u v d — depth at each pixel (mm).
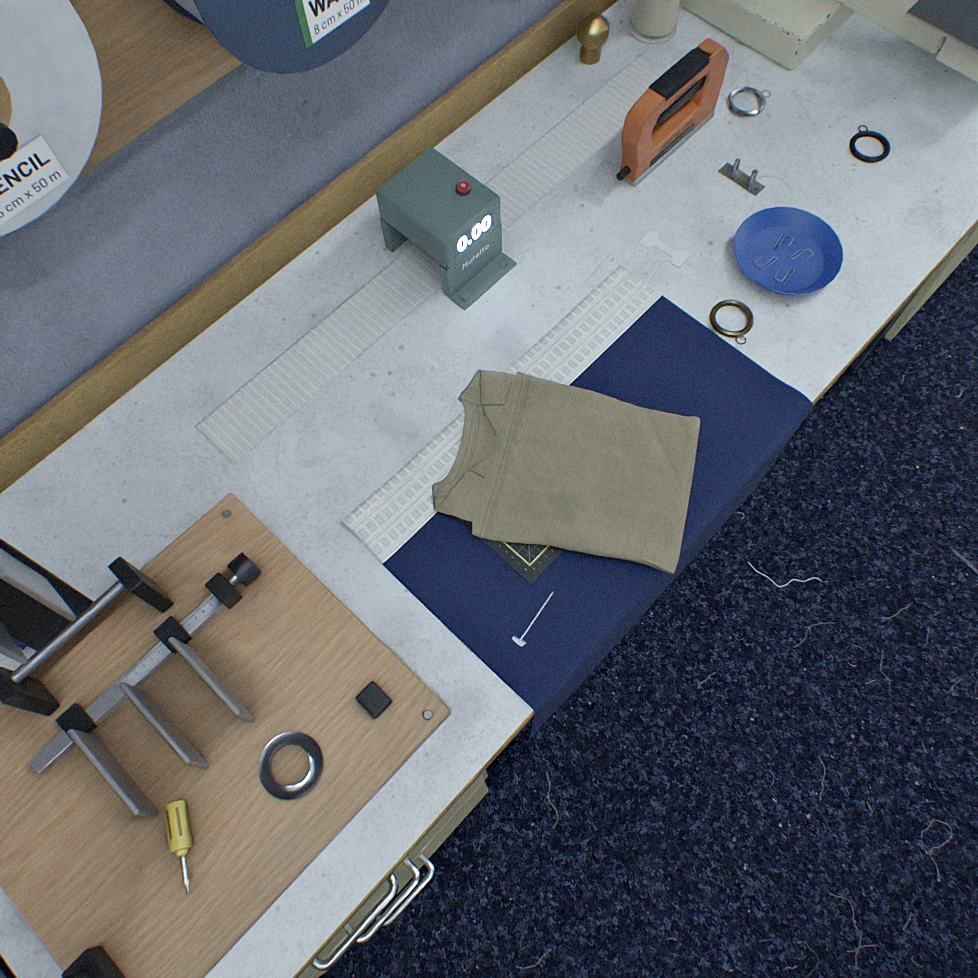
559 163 1151
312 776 824
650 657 1784
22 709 853
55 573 929
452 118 1154
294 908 795
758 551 1874
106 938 771
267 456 983
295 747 836
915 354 2068
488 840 1646
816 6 1187
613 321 1049
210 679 809
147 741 840
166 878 790
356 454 983
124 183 850
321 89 970
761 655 1783
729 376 1016
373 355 1036
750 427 987
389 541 935
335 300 1068
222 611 892
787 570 1856
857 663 1773
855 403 2017
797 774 1688
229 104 886
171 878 790
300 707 851
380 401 1010
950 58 1127
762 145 1160
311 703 853
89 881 790
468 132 1177
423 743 850
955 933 1573
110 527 950
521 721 861
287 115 957
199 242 981
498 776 1693
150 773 828
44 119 634
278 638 879
